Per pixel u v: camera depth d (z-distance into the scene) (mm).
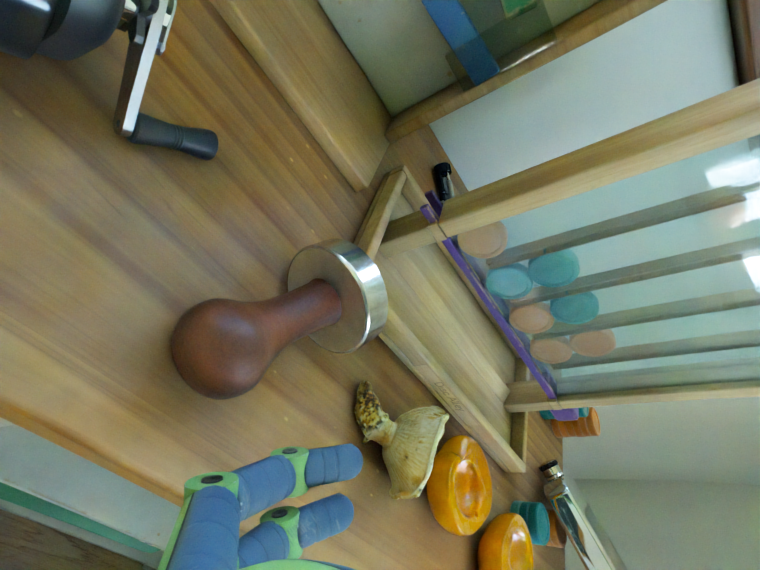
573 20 277
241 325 165
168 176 199
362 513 246
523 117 445
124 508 456
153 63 207
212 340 159
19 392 140
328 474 169
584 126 435
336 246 211
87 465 440
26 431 409
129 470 162
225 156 229
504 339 456
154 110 202
